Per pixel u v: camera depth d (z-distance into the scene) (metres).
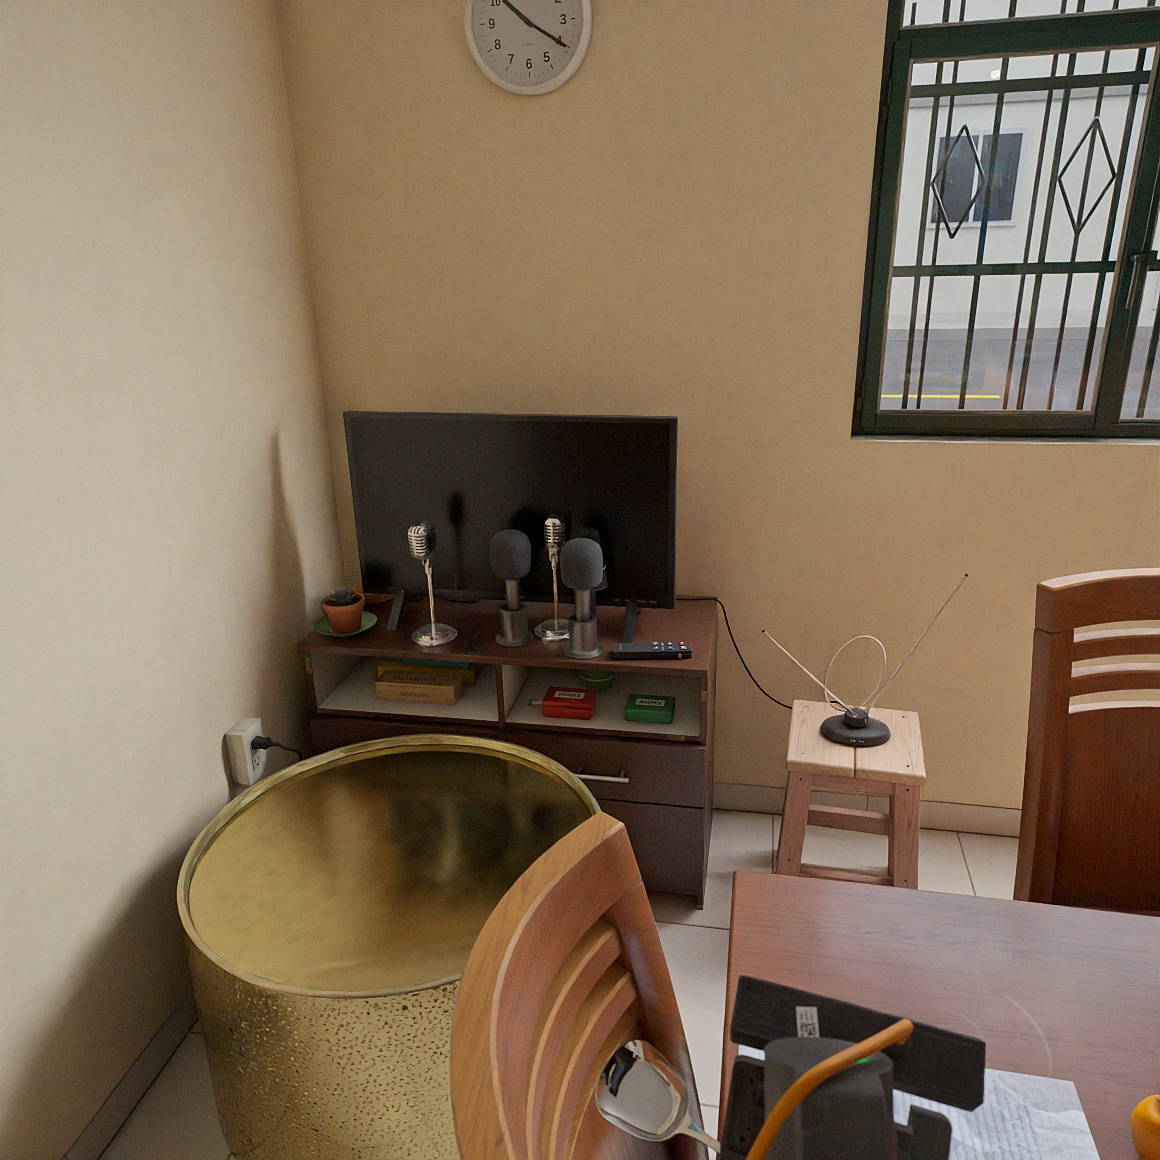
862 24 1.907
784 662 2.410
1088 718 1.481
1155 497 2.112
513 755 2.032
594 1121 0.866
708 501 2.301
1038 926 1.087
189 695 1.888
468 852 1.732
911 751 2.031
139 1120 1.760
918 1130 0.533
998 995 0.995
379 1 2.057
